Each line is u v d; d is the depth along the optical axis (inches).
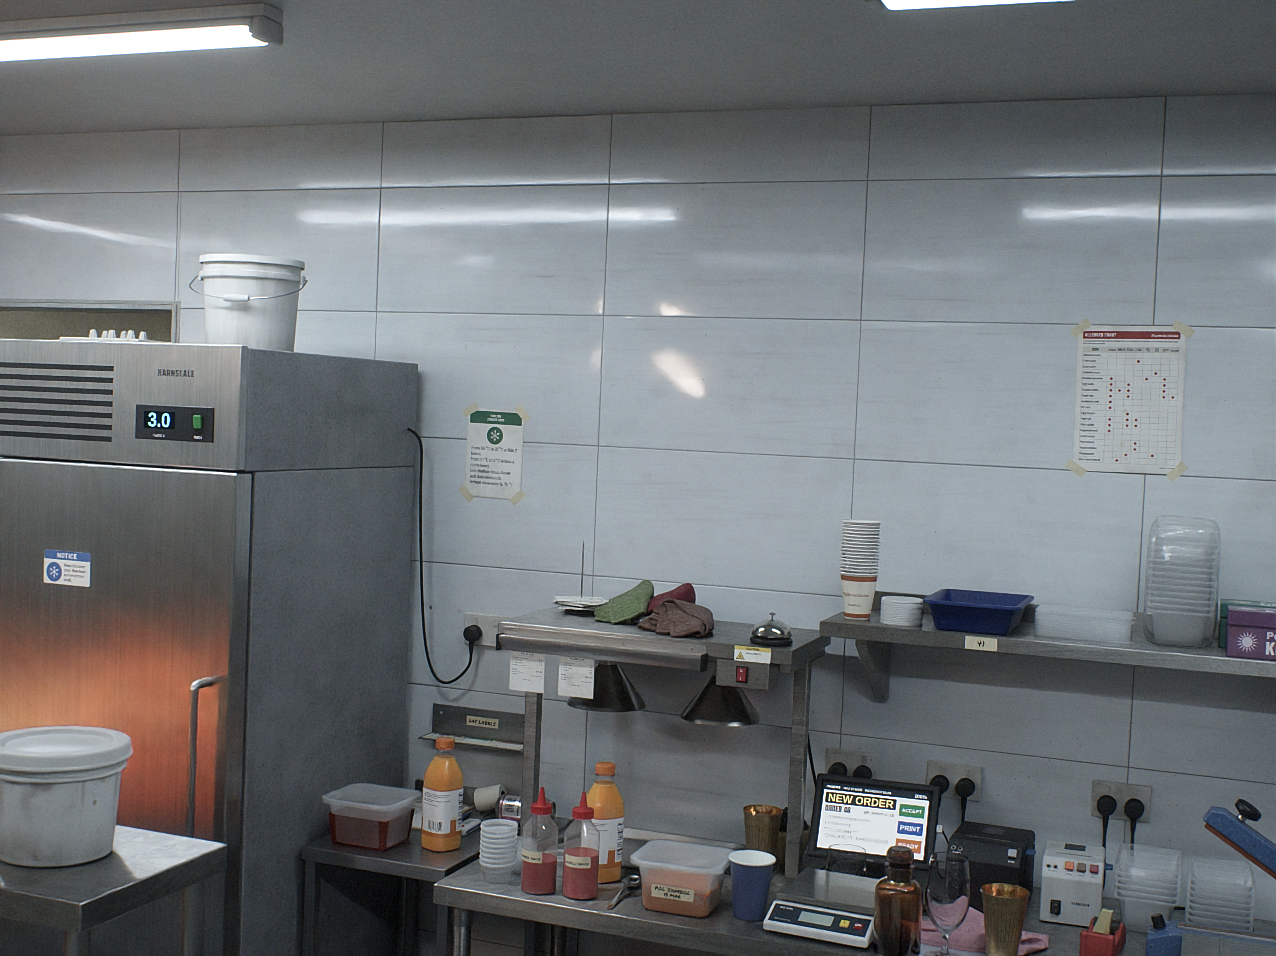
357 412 133.55
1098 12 96.98
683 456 135.18
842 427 129.95
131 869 61.14
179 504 119.52
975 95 122.78
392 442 139.47
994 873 115.98
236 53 118.97
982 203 125.28
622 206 136.71
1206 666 109.39
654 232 135.67
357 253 146.68
